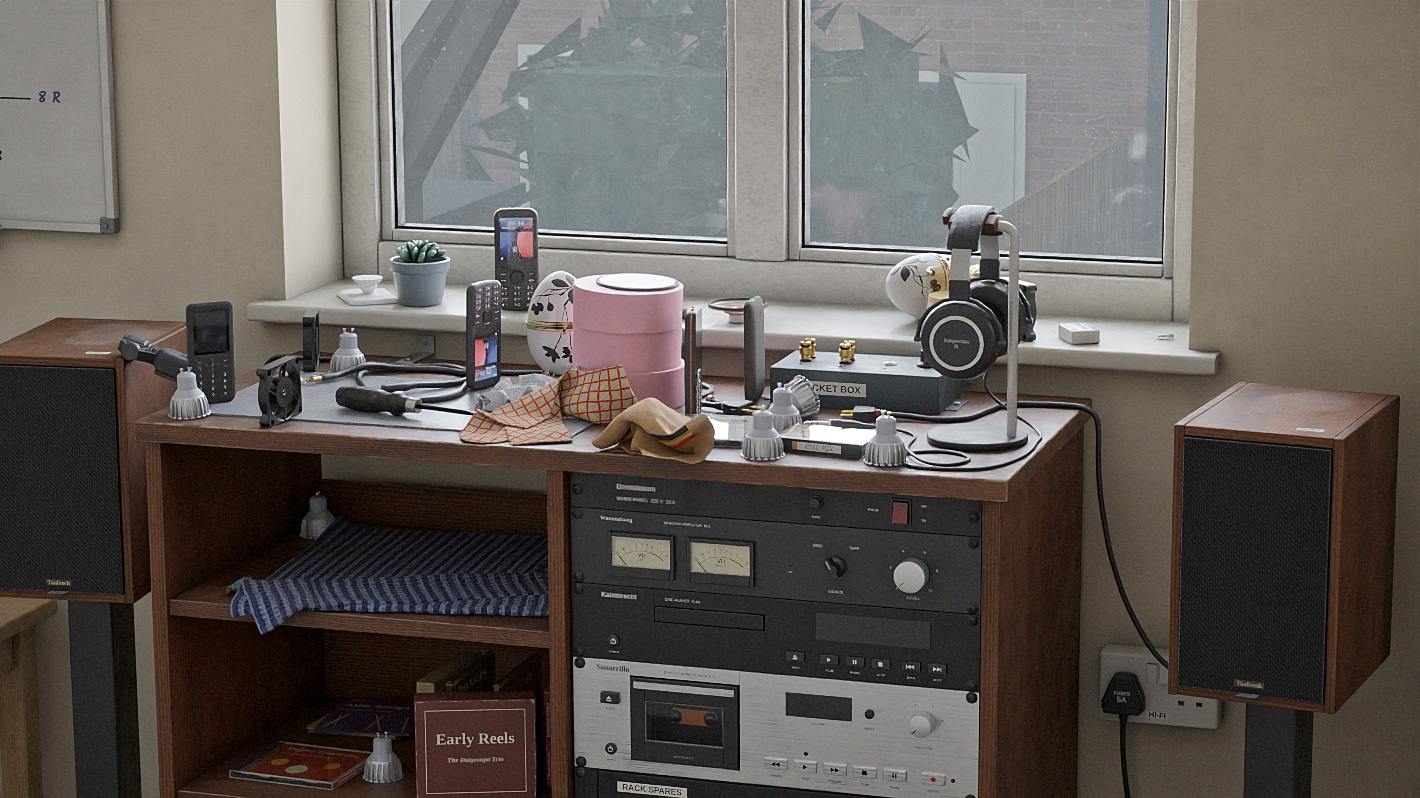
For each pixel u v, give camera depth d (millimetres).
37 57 4381
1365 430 3631
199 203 4363
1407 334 3901
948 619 3655
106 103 4358
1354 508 3615
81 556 4075
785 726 3741
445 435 3814
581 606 3791
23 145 4414
